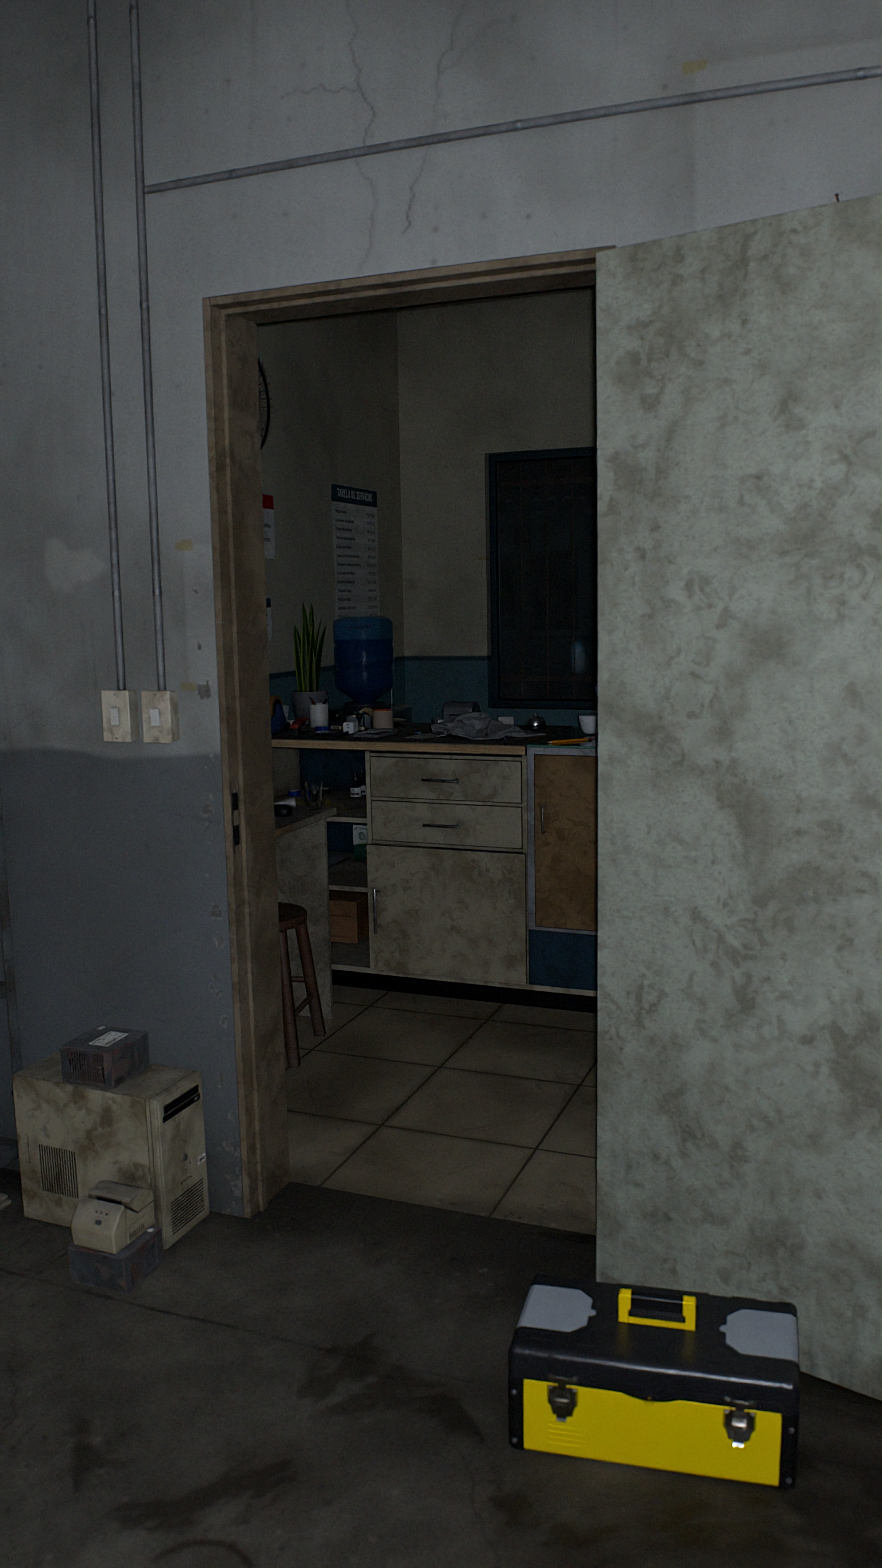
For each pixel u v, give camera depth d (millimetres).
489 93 2262
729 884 2187
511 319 5722
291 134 2420
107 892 2862
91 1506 1913
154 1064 2849
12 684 2879
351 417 5499
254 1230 2791
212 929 2765
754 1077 2203
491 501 5943
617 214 2208
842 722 2018
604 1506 1898
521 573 6040
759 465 2051
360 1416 2132
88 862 2870
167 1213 2686
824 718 2037
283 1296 2518
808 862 2087
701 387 2098
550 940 4188
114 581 2708
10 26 2627
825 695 2031
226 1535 1850
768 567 2065
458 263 2332
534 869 4173
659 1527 1849
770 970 2157
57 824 2888
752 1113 2214
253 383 2726
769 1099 2189
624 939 2342
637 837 2295
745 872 2164
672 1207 2348
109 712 2729
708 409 2095
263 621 2810
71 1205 2782
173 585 2673
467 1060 3813
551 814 4124
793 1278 2202
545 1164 3096
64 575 2778
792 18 2049
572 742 4641
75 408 2703
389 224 2372
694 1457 1948
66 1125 2751
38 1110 2778
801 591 2034
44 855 2916
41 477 2763
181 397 2599
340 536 5432
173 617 2685
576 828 4098
